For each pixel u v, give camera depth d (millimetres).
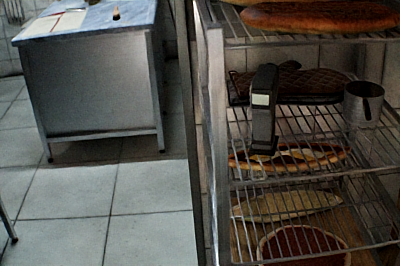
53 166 2890
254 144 824
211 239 1434
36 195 2608
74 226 2340
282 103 983
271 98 741
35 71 2620
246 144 1296
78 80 2674
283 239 1166
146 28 2458
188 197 2515
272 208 1274
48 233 2293
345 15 646
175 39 4457
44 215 2433
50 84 2674
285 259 870
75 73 2648
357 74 1143
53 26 2615
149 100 2779
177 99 3676
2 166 2926
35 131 3355
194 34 1111
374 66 1181
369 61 1172
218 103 671
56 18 2760
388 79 1205
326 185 1400
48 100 2732
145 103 2788
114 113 2813
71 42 2505
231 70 1075
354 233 1162
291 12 676
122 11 2779
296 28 641
